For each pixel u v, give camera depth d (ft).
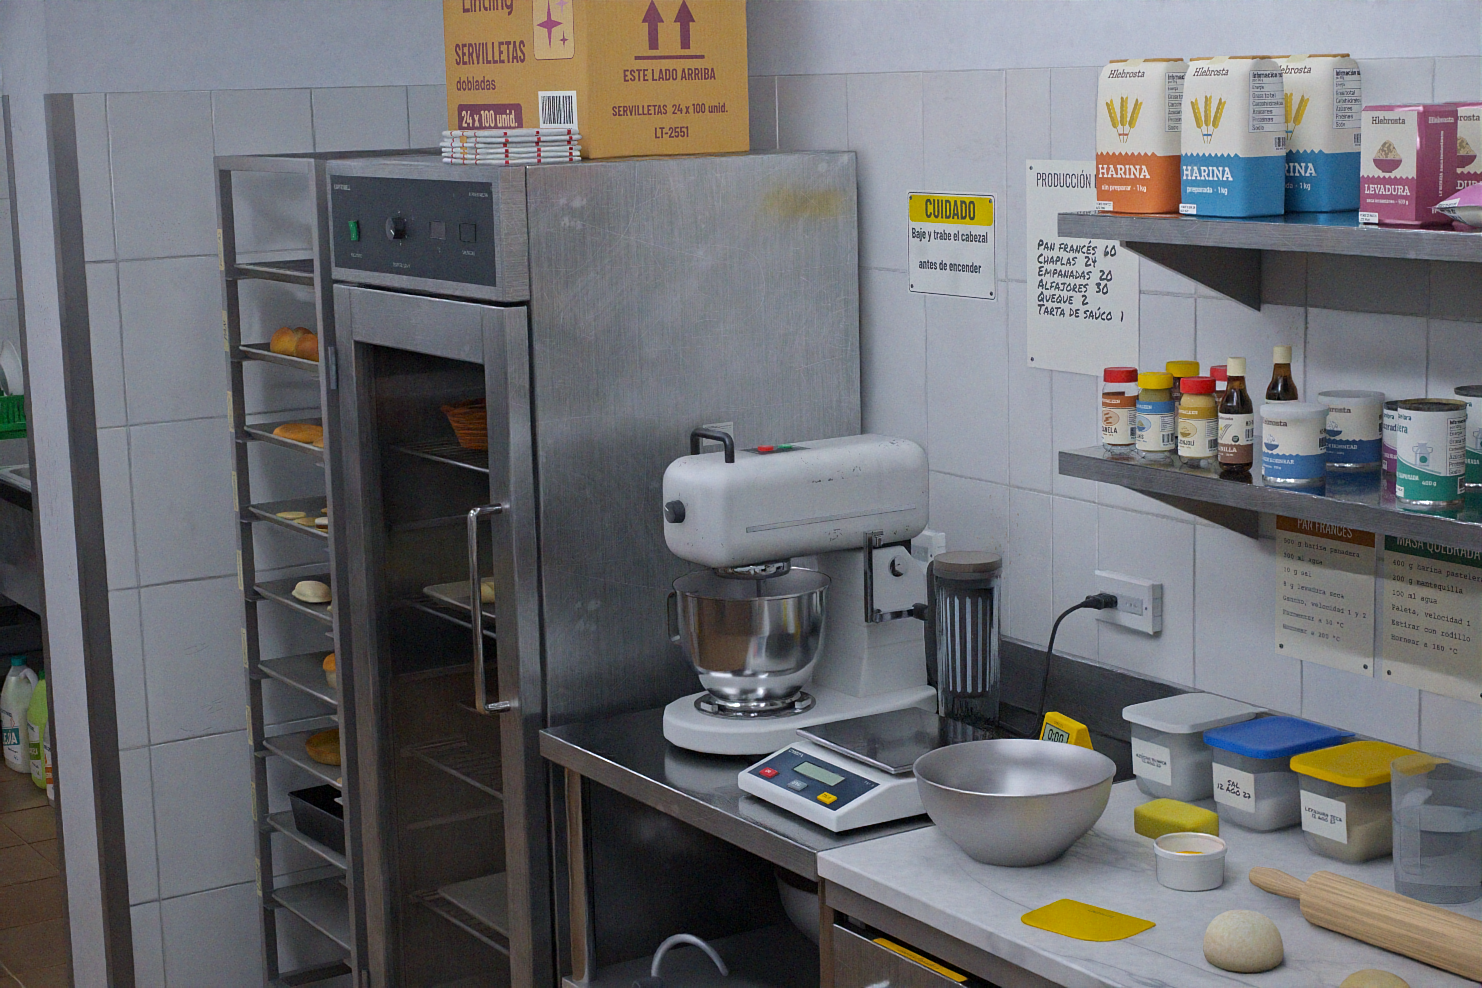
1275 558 10.405
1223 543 10.664
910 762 10.114
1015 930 8.808
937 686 11.947
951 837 9.541
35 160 14.740
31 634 23.221
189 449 15.083
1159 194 9.664
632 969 11.991
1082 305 11.267
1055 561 11.651
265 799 15.225
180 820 15.354
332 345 13.528
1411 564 9.753
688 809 10.584
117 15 14.514
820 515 11.202
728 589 11.683
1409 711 9.860
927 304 12.279
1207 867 9.156
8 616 23.995
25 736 21.917
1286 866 9.439
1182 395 10.128
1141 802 10.311
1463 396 8.959
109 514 14.857
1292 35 10.007
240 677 15.455
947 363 12.194
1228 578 10.662
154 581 15.066
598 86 12.069
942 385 12.249
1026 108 11.463
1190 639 10.910
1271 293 10.253
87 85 14.469
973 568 10.966
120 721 15.058
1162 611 11.047
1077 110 11.158
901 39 12.239
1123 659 11.311
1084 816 9.368
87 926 15.604
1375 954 8.481
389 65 15.500
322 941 16.001
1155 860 9.550
